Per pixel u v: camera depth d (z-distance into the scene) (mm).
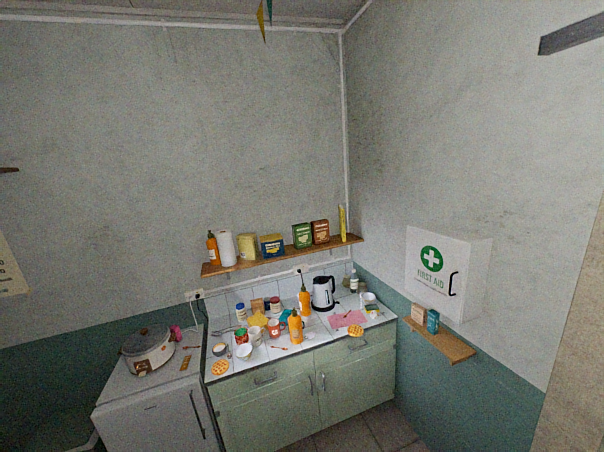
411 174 1215
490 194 873
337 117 1656
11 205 1244
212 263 1557
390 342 1601
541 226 748
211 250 1527
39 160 1232
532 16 677
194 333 1607
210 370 1297
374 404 1720
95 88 1226
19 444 1565
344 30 1490
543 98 687
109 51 1207
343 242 1704
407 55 1101
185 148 1420
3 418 1495
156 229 1485
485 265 919
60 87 1185
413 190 1223
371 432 1643
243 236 1536
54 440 1357
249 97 1455
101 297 1489
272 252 1563
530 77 706
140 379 1291
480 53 818
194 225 1548
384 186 1436
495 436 1045
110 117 1275
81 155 1279
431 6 950
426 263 1067
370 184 1567
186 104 1365
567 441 753
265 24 1383
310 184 1722
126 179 1369
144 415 1206
